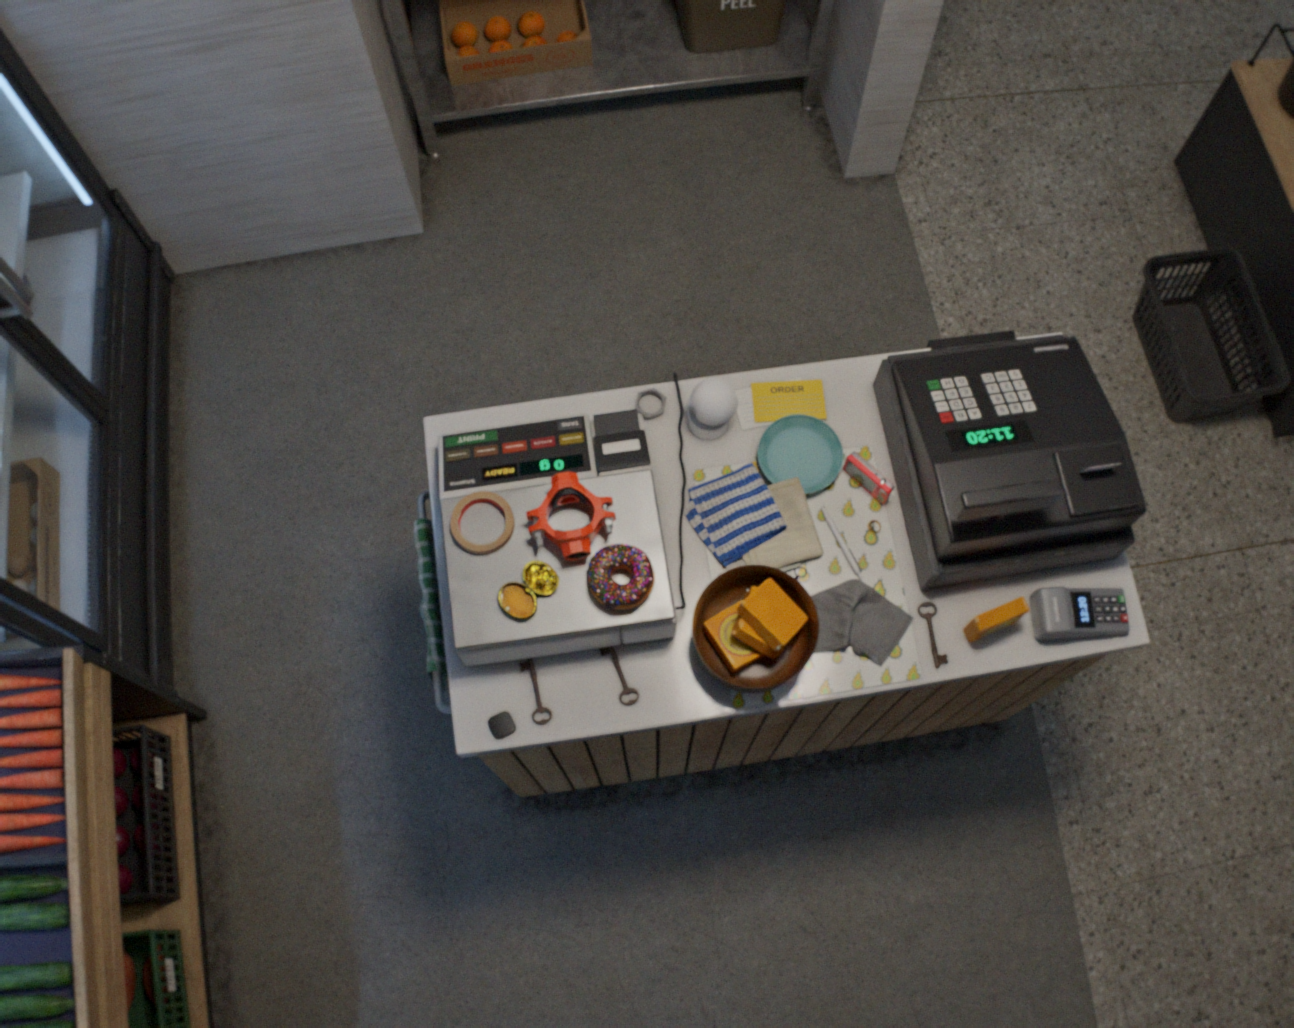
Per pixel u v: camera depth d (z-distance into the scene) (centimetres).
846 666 194.8
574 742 206.5
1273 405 305.6
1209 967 261.8
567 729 192.2
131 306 288.7
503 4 332.9
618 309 321.3
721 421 201.8
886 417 205.2
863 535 202.3
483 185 335.4
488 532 190.0
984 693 229.3
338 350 318.3
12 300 211.3
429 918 269.1
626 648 196.5
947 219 330.4
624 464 196.1
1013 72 348.6
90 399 257.0
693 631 187.8
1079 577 199.6
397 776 280.3
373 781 279.9
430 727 284.3
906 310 320.5
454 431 209.8
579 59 322.0
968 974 263.2
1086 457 184.2
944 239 328.1
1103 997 260.4
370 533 300.8
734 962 265.2
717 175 335.6
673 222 330.4
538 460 198.2
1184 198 333.2
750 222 330.2
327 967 265.2
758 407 210.1
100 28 234.5
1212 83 348.1
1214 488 302.5
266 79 260.2
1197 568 295.2
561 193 334.1
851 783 278.7
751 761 269.1
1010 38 353.2
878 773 279.4
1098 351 316.2
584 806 277.7
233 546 300.0
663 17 331.0
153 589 275.6
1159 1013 258.7
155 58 246.5
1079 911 267.3
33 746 208.7
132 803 266.3
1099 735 281.4
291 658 290.1
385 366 316.5
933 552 191.0
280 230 317.1
